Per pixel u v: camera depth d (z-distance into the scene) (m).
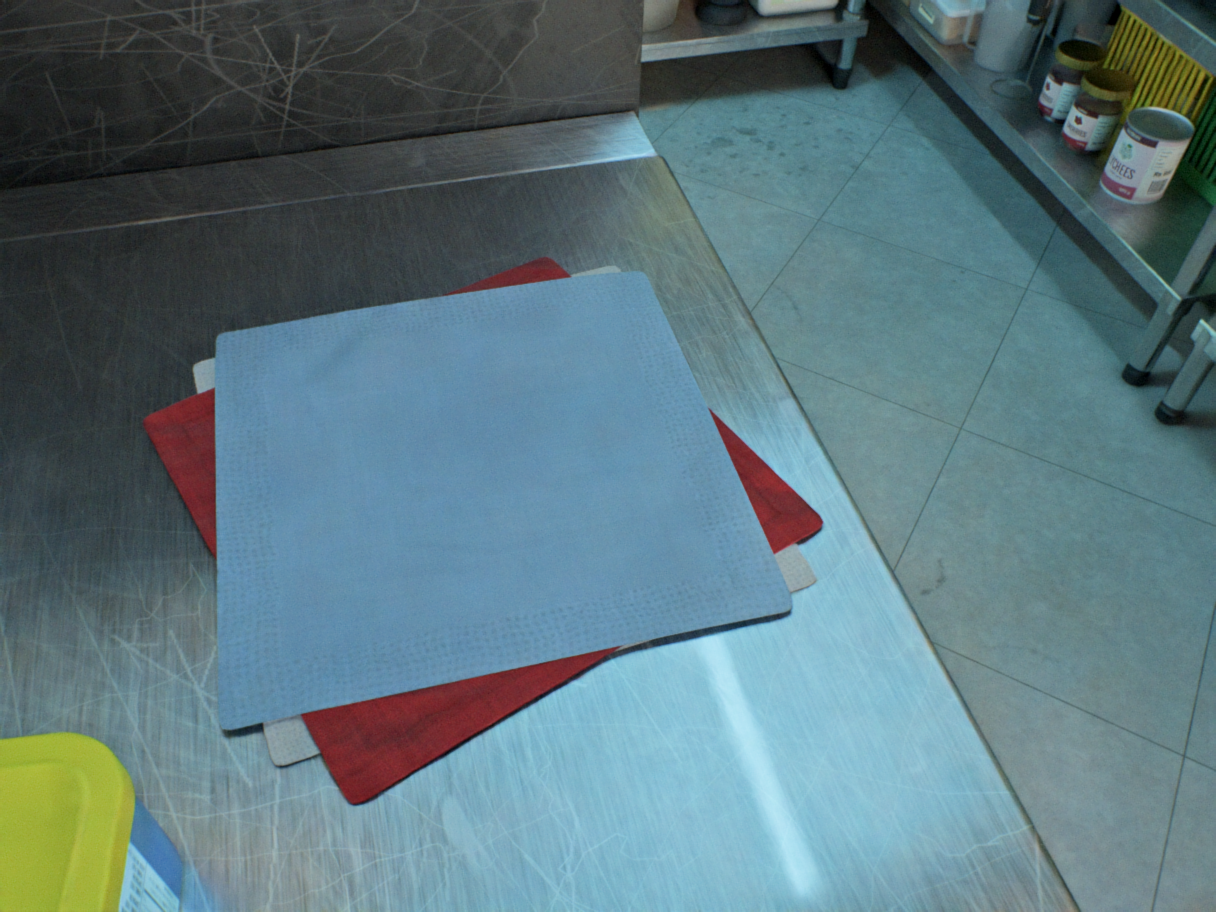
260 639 0.290
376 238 0.419
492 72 0.460
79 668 0.286
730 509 0.325
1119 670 1.322
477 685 0.283
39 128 0.425
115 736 0.273
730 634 0.298
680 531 0.318
